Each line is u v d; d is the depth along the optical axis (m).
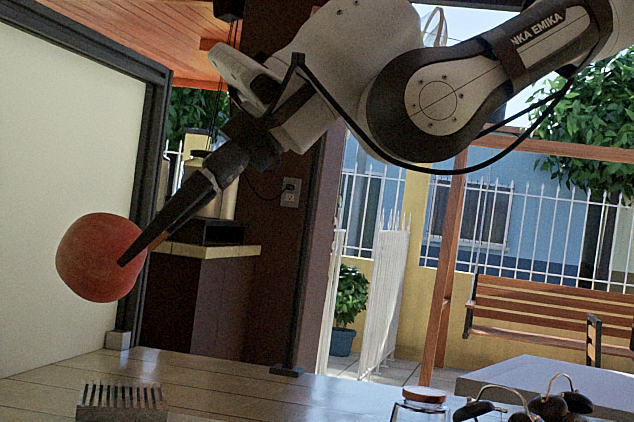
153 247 0.825
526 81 0.742
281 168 3.265
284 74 0.769
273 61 0.782
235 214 3.295
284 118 0.761
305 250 1.657
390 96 0.708
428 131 0.707
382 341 6.727
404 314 7.470
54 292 1.464
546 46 0.752
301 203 3.250
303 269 1.657
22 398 1.237
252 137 0.774
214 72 5.647
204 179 0.714
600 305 6.429
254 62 0.732
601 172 16.489
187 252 2.716
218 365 1.662
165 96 1.722
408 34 0.806
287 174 3.261
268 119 0.755
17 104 1.279
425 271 7.442
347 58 0.776
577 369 2.472
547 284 6.498
